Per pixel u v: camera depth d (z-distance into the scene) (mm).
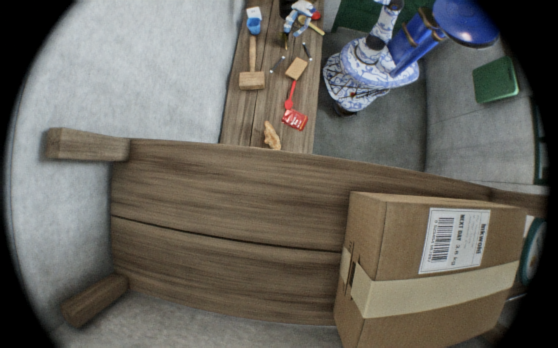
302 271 394
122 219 400
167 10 449
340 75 1688
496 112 980
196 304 404
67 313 227
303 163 384
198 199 392
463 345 286
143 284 406
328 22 1742
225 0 818
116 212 399
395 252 237
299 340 369
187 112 752
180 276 402
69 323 240
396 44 1126
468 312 239
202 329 362
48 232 237
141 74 443
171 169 391
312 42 1132
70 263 286
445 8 525
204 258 398
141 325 323
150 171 392
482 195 375
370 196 293
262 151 385
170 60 555
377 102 1944
